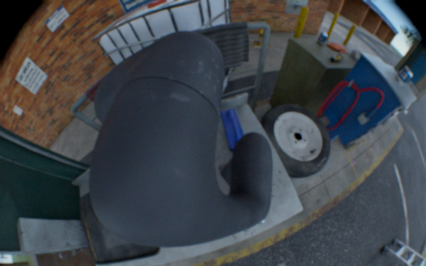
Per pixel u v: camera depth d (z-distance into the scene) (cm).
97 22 74.6
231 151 53.1
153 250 45.3
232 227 9.4
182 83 6.0
